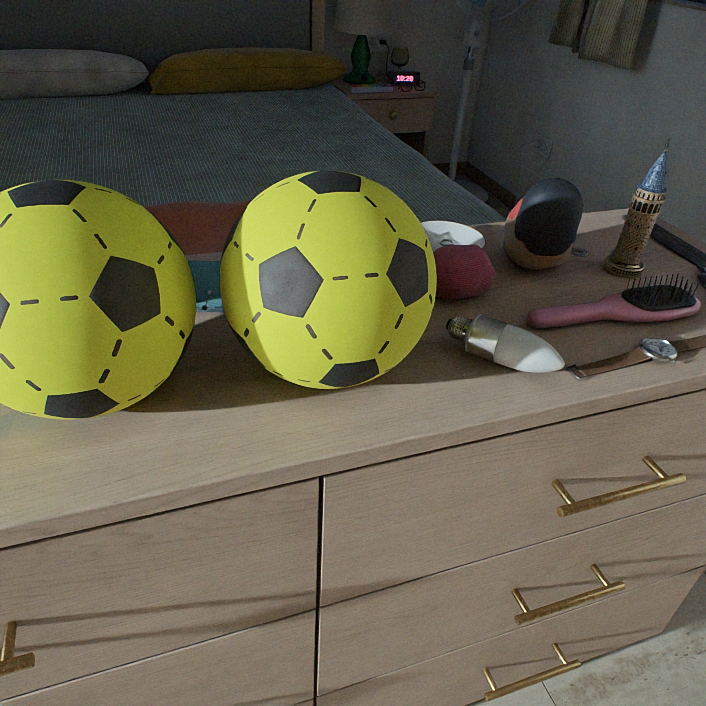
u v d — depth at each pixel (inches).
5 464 19.28
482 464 23.86
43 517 17.74
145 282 17.69
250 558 22.40
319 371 19.74
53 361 16.73
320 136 72.64
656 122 80.86
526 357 23.58
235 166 62.70
